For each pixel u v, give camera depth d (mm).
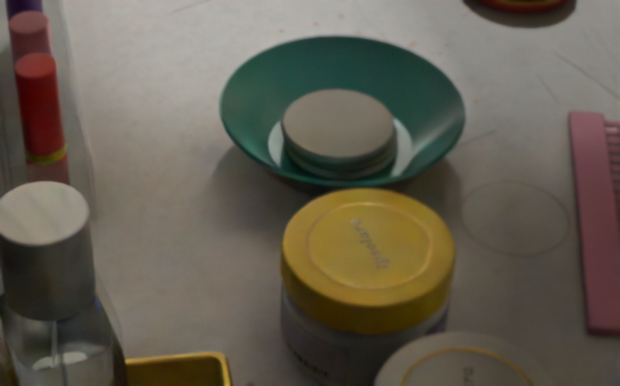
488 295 610
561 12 761
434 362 516
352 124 672
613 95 705
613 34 743
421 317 548
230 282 629
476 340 522
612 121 684
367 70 704
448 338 524
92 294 484
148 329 612
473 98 710
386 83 699
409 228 568
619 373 571
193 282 631
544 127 690
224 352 599
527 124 692
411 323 548
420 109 684
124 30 775
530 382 504
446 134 655
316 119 677
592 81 714
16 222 464
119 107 726
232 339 604
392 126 669
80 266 469
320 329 560
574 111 689
